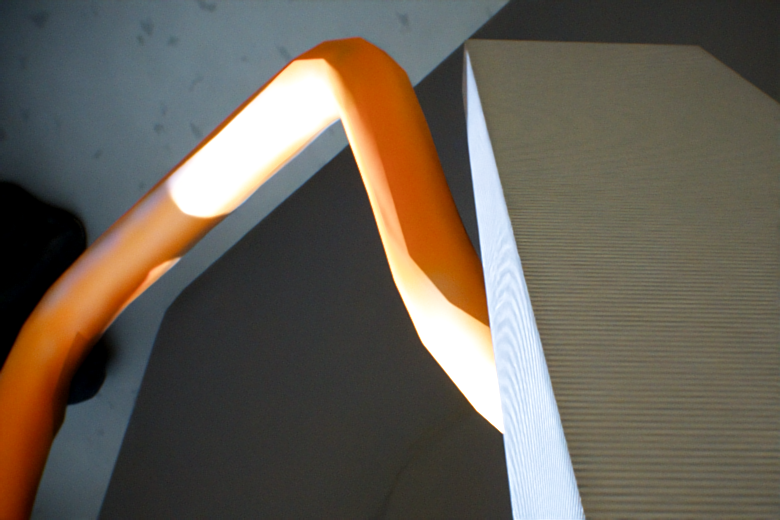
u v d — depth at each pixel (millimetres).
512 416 51
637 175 60
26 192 403
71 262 397
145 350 411
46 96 386
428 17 336
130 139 382
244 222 380
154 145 380
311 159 364
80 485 443
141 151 382
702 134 68
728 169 62
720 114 72
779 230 54
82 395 402
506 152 63
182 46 364
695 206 56
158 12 363
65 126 388
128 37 369
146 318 406
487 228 65
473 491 137
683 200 57
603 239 52
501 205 58
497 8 329
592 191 58
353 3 342
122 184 389
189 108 371
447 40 337
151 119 377
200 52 363
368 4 341
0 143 399
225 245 385
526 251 50
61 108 386
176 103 372
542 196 57
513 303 51
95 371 403
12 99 391
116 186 390
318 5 346
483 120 70
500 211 58
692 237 53
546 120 69
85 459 438
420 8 336
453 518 137
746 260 50
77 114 385
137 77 373
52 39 378
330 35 348
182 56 366
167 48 366
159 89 372
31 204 399
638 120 70
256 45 356
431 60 341
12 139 397
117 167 388
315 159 364
